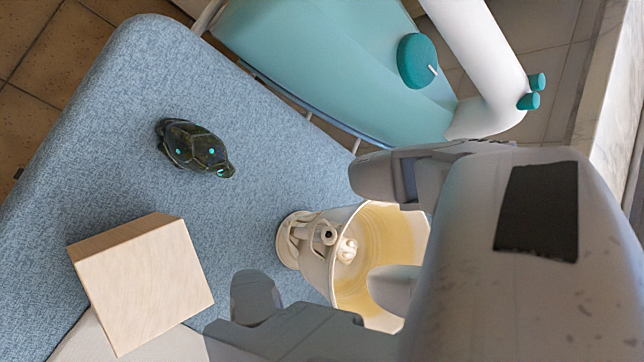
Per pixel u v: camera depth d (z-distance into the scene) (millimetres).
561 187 70
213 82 258
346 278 280
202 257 259
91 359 220
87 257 174
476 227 69
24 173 205
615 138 417
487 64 247
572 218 63
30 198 201
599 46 420
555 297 54
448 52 672
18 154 873
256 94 278
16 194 200
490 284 59
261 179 283
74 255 184
